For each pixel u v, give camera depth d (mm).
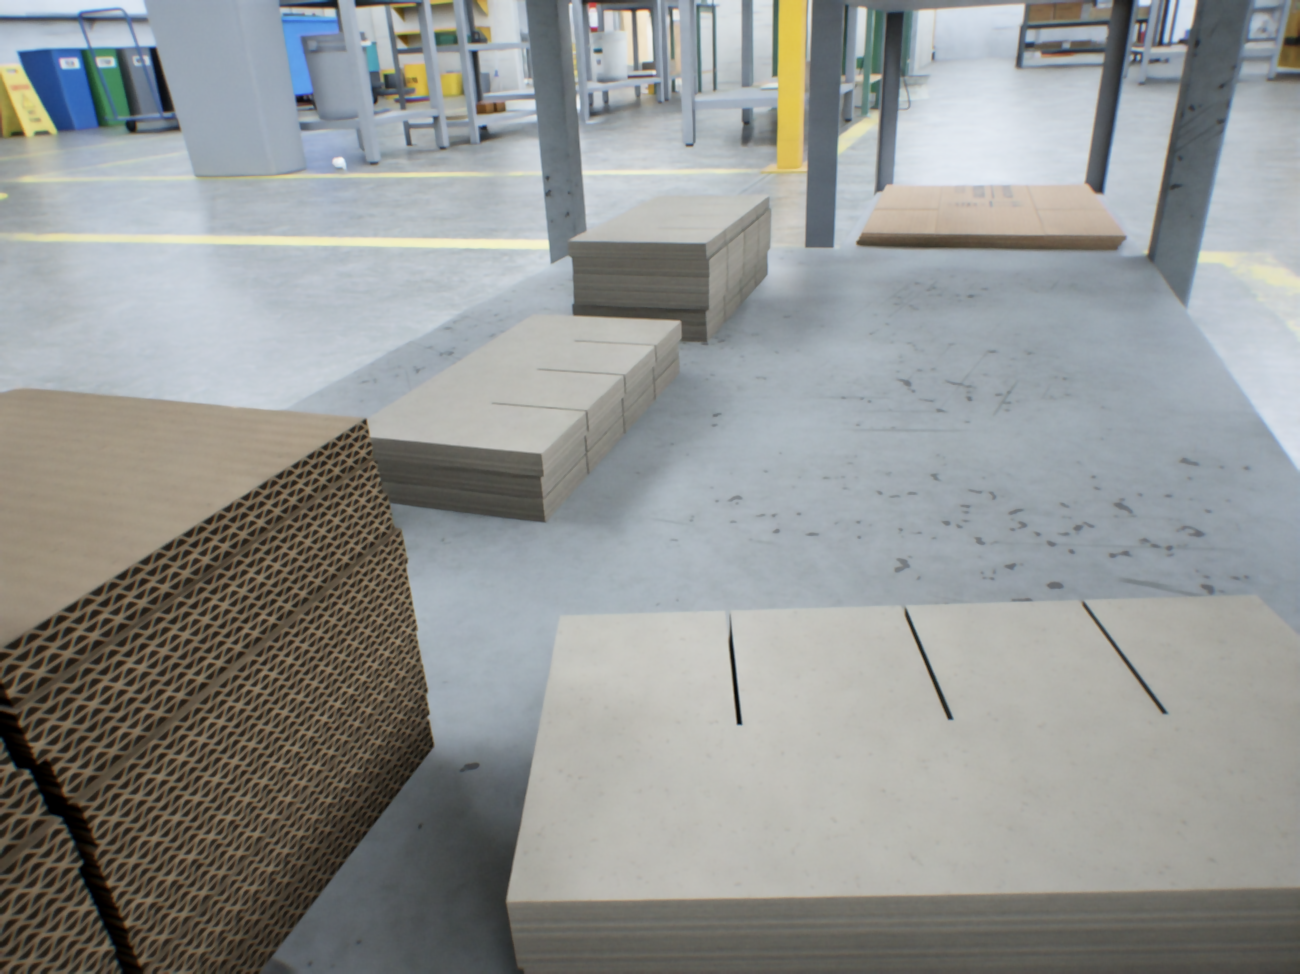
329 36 4100
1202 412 572
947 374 660
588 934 223
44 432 275
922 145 3791
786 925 220
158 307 1840
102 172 4619
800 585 415
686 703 281
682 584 421
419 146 5009
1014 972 229
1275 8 14024
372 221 2701
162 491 232
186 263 2255
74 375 1444
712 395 645
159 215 3064
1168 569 411
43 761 182
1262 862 217
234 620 227
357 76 4046
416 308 1721
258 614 235
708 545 452
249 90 3847
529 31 1044
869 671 290
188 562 213
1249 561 413
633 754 262
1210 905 214
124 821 198
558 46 1040
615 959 230
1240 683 276
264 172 4012
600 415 536
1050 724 264
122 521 217
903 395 626
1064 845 225
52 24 9222
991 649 297
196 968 228
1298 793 236
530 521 485
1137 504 468
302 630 249
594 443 541
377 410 652
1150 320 754
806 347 734
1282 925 216
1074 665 288
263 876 244
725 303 811
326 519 257
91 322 1756
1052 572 414
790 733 266
